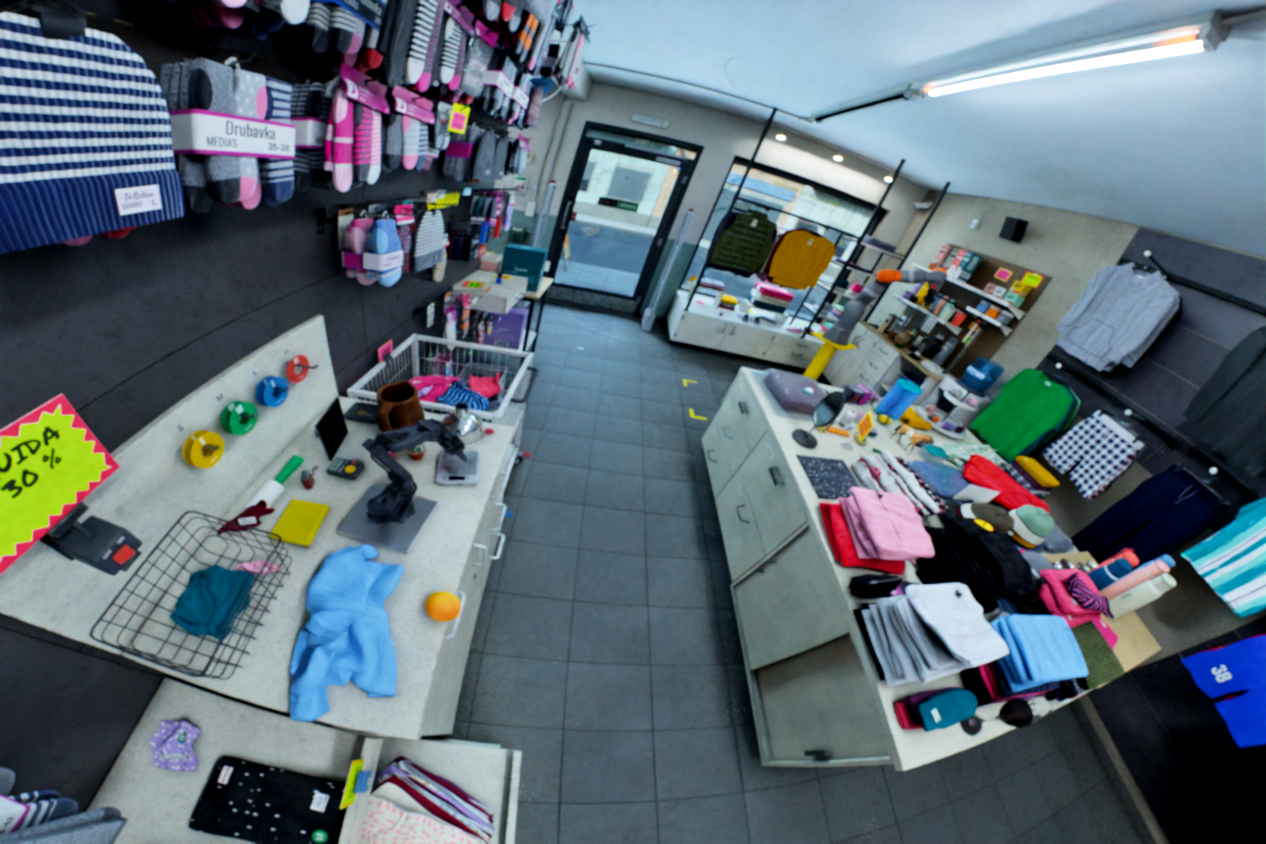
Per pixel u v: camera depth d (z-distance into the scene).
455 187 1.423
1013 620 0.739
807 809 0.807
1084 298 1.669
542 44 0.991
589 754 0.923
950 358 3.012
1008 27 0.589
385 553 0.721
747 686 1.264
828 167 3.317
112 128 0.151
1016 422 2.097
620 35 1.551
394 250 0.888
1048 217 2.100
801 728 0.907
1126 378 1.574
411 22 0.396
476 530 0.849
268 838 0.237
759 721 1.070
